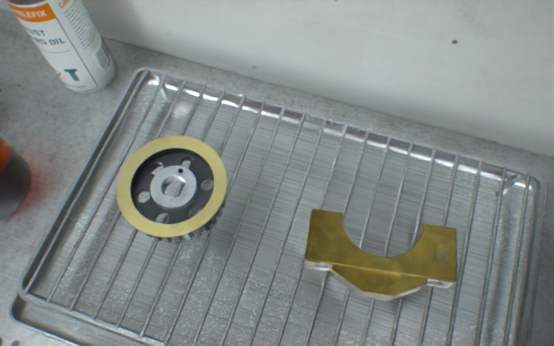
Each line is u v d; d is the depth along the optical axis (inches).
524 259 19.35
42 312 18.89
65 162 21.77
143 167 17.99
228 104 22.70
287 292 19.01
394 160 21.33
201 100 22.84
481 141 21.81
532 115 19.83
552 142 20.91
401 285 15.83
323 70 21.62
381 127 22.22
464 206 20.37
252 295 18.99
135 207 17.06
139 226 16.62
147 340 16.18
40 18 18.71
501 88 19.05
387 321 18.49
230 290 19.09
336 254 16.24
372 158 21.39
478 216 20.18
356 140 21.77
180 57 24.50
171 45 23.84
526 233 19.81
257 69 23.20
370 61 20.10
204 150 17.83
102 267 19.58
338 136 21.89
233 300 18.93
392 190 20.74
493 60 17.92
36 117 22.79
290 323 18.53
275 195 18.20
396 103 22.01
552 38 16.22
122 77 23.65
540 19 15.72
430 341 18.17
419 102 21.42
